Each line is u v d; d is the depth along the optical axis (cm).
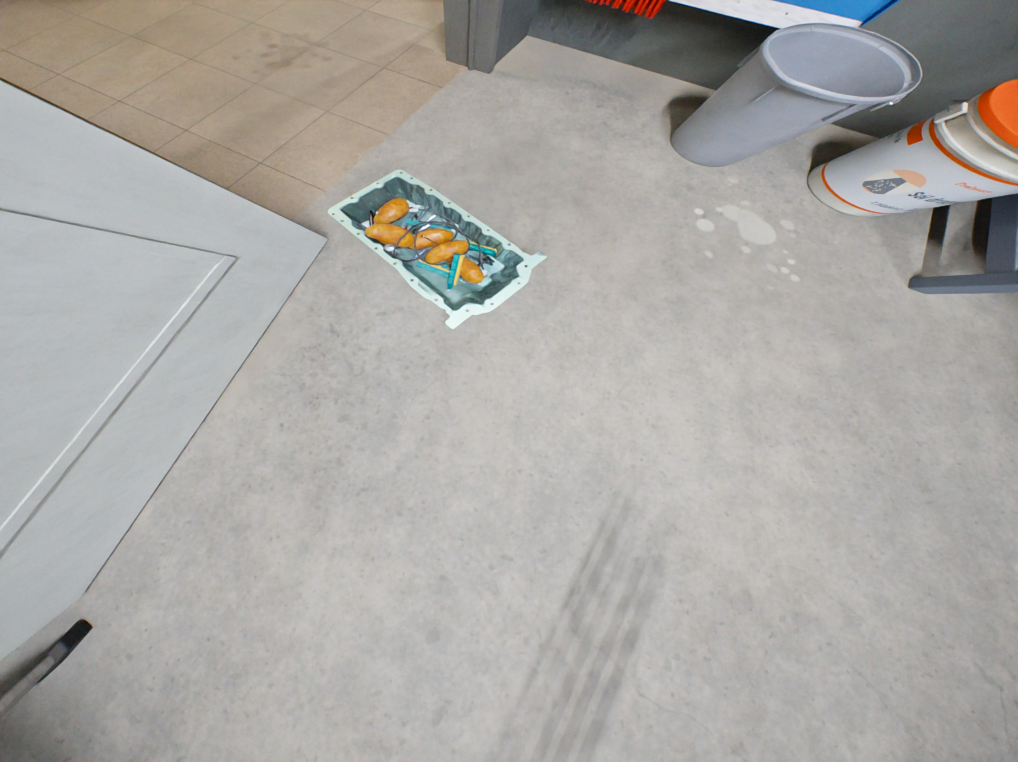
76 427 30.1
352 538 43.4
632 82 80.4
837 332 54.8
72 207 22.8
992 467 46.8
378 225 49.3
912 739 36.1
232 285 41.8
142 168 25.9
